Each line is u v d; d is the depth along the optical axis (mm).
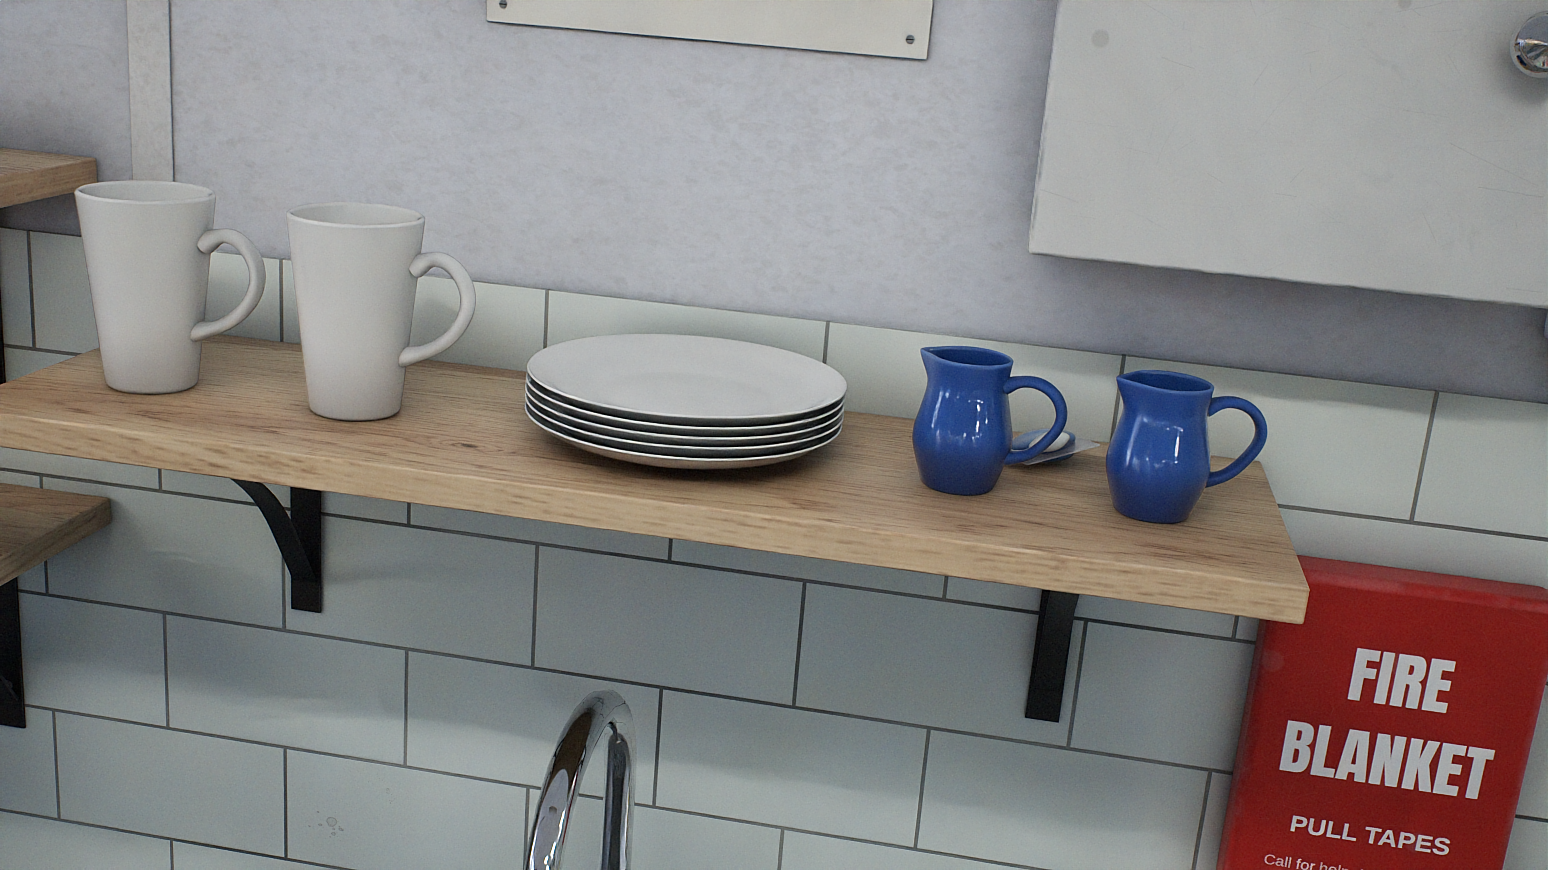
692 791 1234
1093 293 1086
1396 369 1064
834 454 1028
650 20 1086
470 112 1130
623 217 1130
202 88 1160
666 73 1098
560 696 1233
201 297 1041
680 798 1238
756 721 1209
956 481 960
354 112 1145
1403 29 888
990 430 951
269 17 1138
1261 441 947
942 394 953
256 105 1157
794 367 1073
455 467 946
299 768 1292
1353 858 1111
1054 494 984
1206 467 938
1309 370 1074
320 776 1291
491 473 940
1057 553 884
